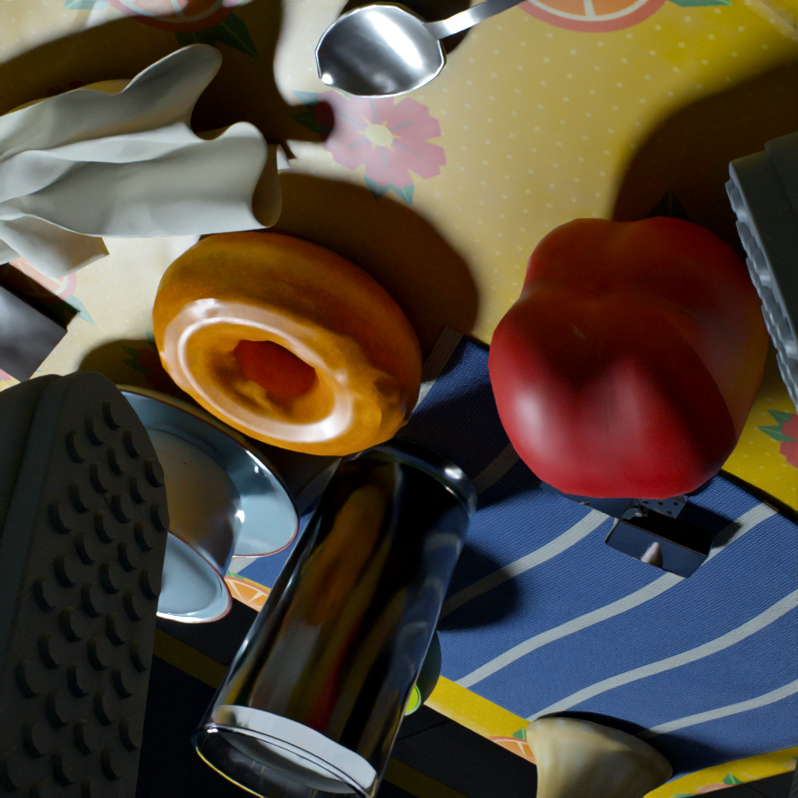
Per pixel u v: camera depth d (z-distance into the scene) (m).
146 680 0.119
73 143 0.419
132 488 0.127
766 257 0.098
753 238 0.105
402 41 0.379
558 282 0.367
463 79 0.384
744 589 0.546
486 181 0.414
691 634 0.591
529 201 0.415
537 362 0.358
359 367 0.456
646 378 0.348
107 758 0.107
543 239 0.381
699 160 0.377
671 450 0.360
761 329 0.373
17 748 0.096
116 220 0.454
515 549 0.585
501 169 0.408
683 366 0.347
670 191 0.390
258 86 0.415
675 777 0.719
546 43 0.363
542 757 0.710
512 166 0.405
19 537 0.108
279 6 0.385
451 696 0.739
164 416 0.589
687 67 0.352
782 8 0.326
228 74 0.415
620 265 0.362
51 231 0.487
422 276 0.462
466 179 0.417
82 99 0.440
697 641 0.594
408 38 0.376
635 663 0.631
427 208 0.434
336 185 0.440
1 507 0.111
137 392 0.555
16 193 0.452
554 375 0.356
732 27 0.336
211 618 0.600
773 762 0.670
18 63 0.444
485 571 0.609
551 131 0.388
